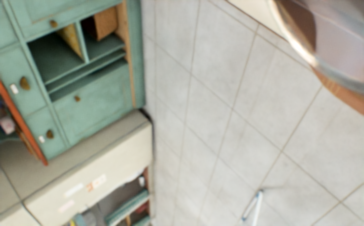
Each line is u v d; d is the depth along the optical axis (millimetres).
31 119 1881
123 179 2927
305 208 1625
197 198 2795
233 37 1392
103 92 2169
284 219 1839
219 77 1624
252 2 233
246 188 2004
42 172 2310
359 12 171
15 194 2201
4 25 1409
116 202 3725
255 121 1578
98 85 2086
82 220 2896
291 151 1481
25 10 1429
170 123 2413
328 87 149
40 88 1784
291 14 174
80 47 1833
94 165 2414
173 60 1896
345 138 1199
